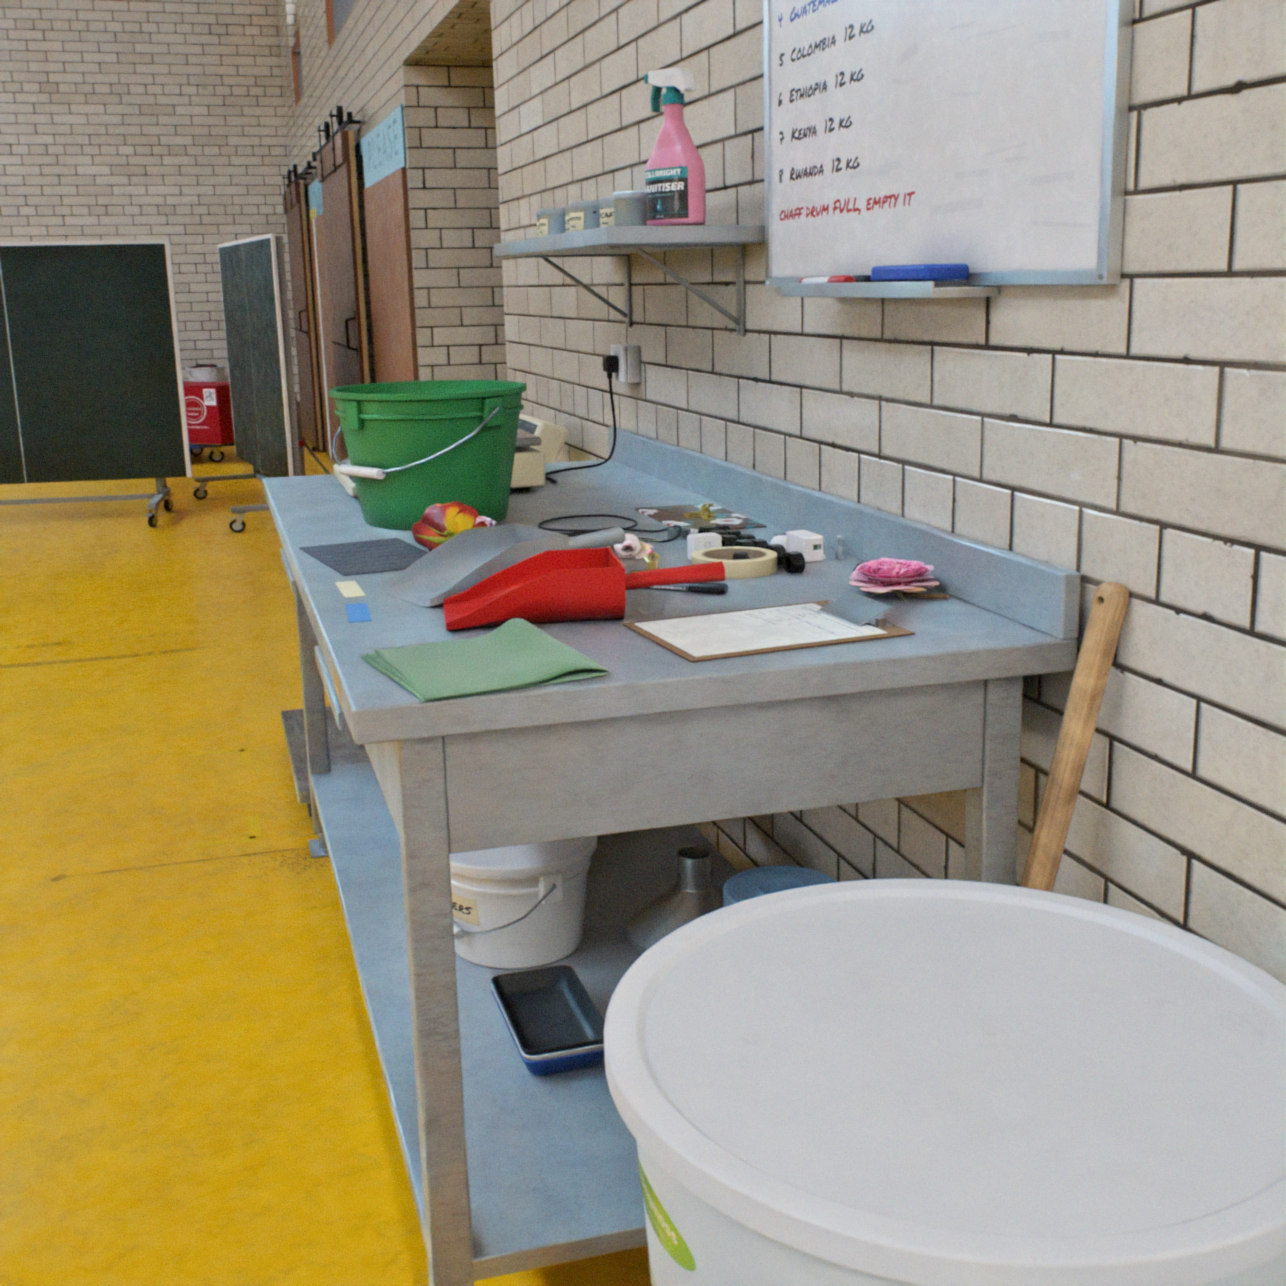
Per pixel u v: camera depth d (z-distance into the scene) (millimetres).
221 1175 1810
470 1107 1654
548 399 3498
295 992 2277
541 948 1984
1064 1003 1036
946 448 1643
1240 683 1201
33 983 2325
